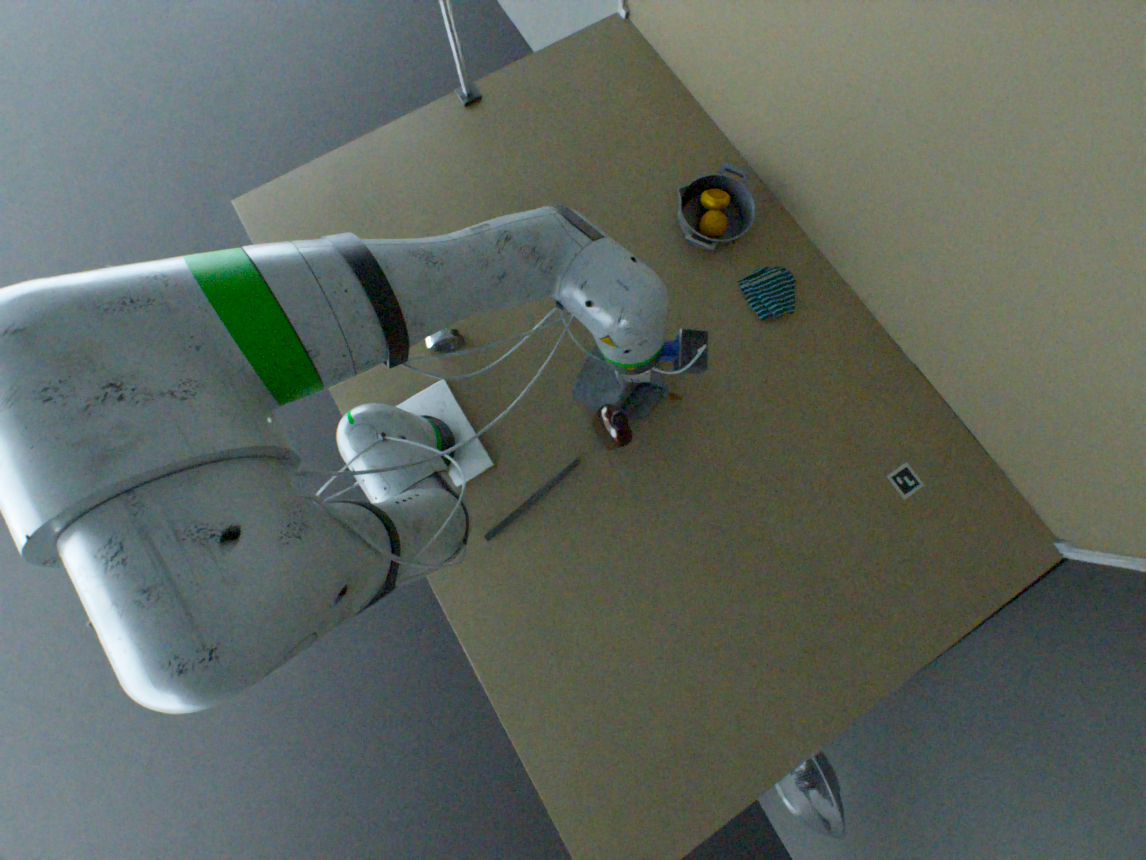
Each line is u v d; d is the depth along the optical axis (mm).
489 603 782
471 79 1983
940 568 801
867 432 855
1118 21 445
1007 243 633
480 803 1376
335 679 1449
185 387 212
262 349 247
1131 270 534
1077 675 1180
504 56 2012
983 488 833
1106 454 667
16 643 1466
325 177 971
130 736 1409
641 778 725
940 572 799
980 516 821
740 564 800
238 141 1902
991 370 754
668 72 1040
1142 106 460
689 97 1025
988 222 639
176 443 194
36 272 1761
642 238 943
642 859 701
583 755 732
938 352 824
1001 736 1147
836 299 916
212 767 1392
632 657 765
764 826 1368
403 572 337
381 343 310
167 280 224
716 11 850
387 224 947
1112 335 584
